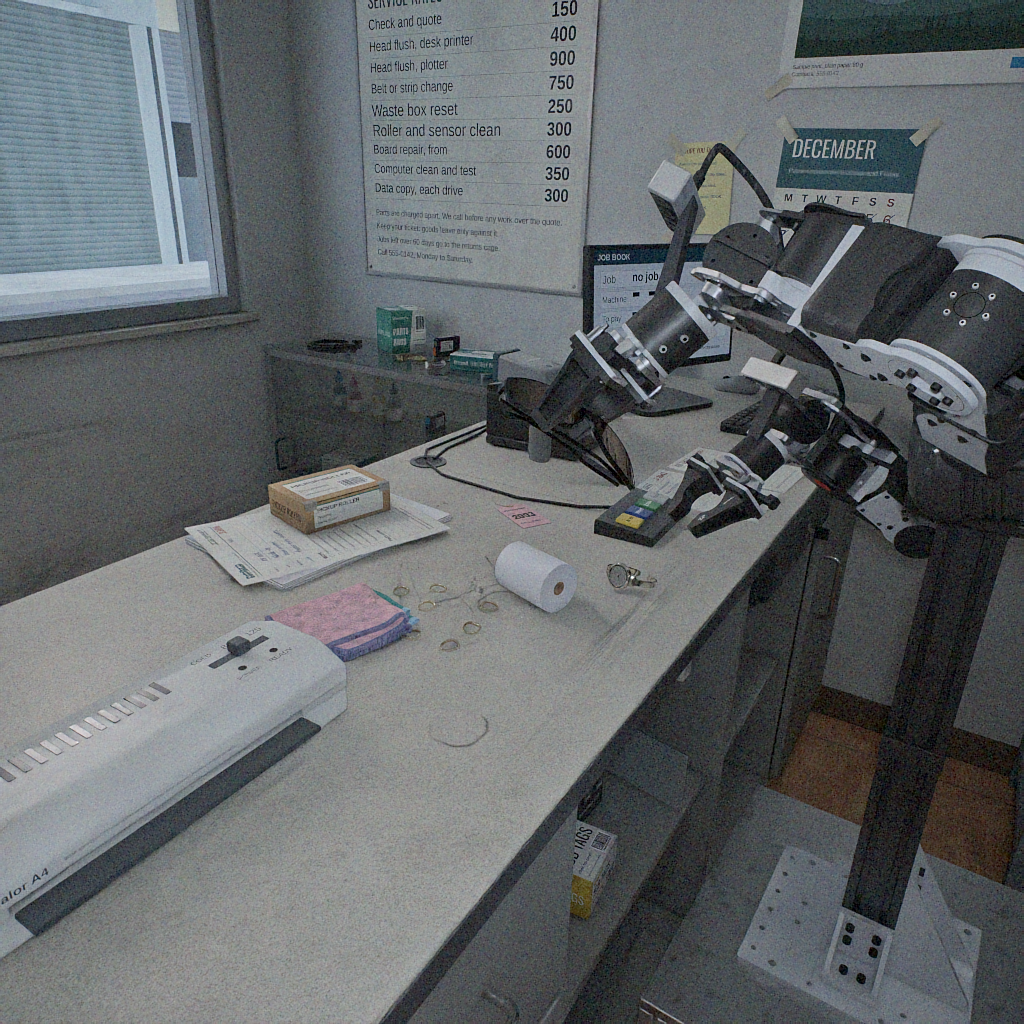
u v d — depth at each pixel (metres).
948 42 1.631
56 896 0.506
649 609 0.937
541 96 2.119
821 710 2.246
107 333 2.182
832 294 0.492
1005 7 1.570
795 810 1.236
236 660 0.687
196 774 0.593
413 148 2.379
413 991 0.496
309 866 0.574
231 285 2.558
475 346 2.492
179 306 2.418
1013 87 1.604
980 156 1.666
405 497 1.248
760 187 0.655
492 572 1.015
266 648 0.706
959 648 0.814
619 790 1.315
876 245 0.485
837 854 1.157
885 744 0.879
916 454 0.614
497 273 2.360
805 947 1.002
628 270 1.665
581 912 1.082
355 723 0.726
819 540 1.607
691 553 1.085
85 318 2.186
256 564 0.994
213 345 2.516
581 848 1.120
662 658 0.840
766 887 1.098
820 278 0.522
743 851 1.157
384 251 2.557
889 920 0.946
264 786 0.648
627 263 1.659
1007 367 0.434
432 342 2.577
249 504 2.789
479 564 1.036
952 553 0.780
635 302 1.698
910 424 1.897
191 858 0.578
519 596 0.958
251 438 2.730
